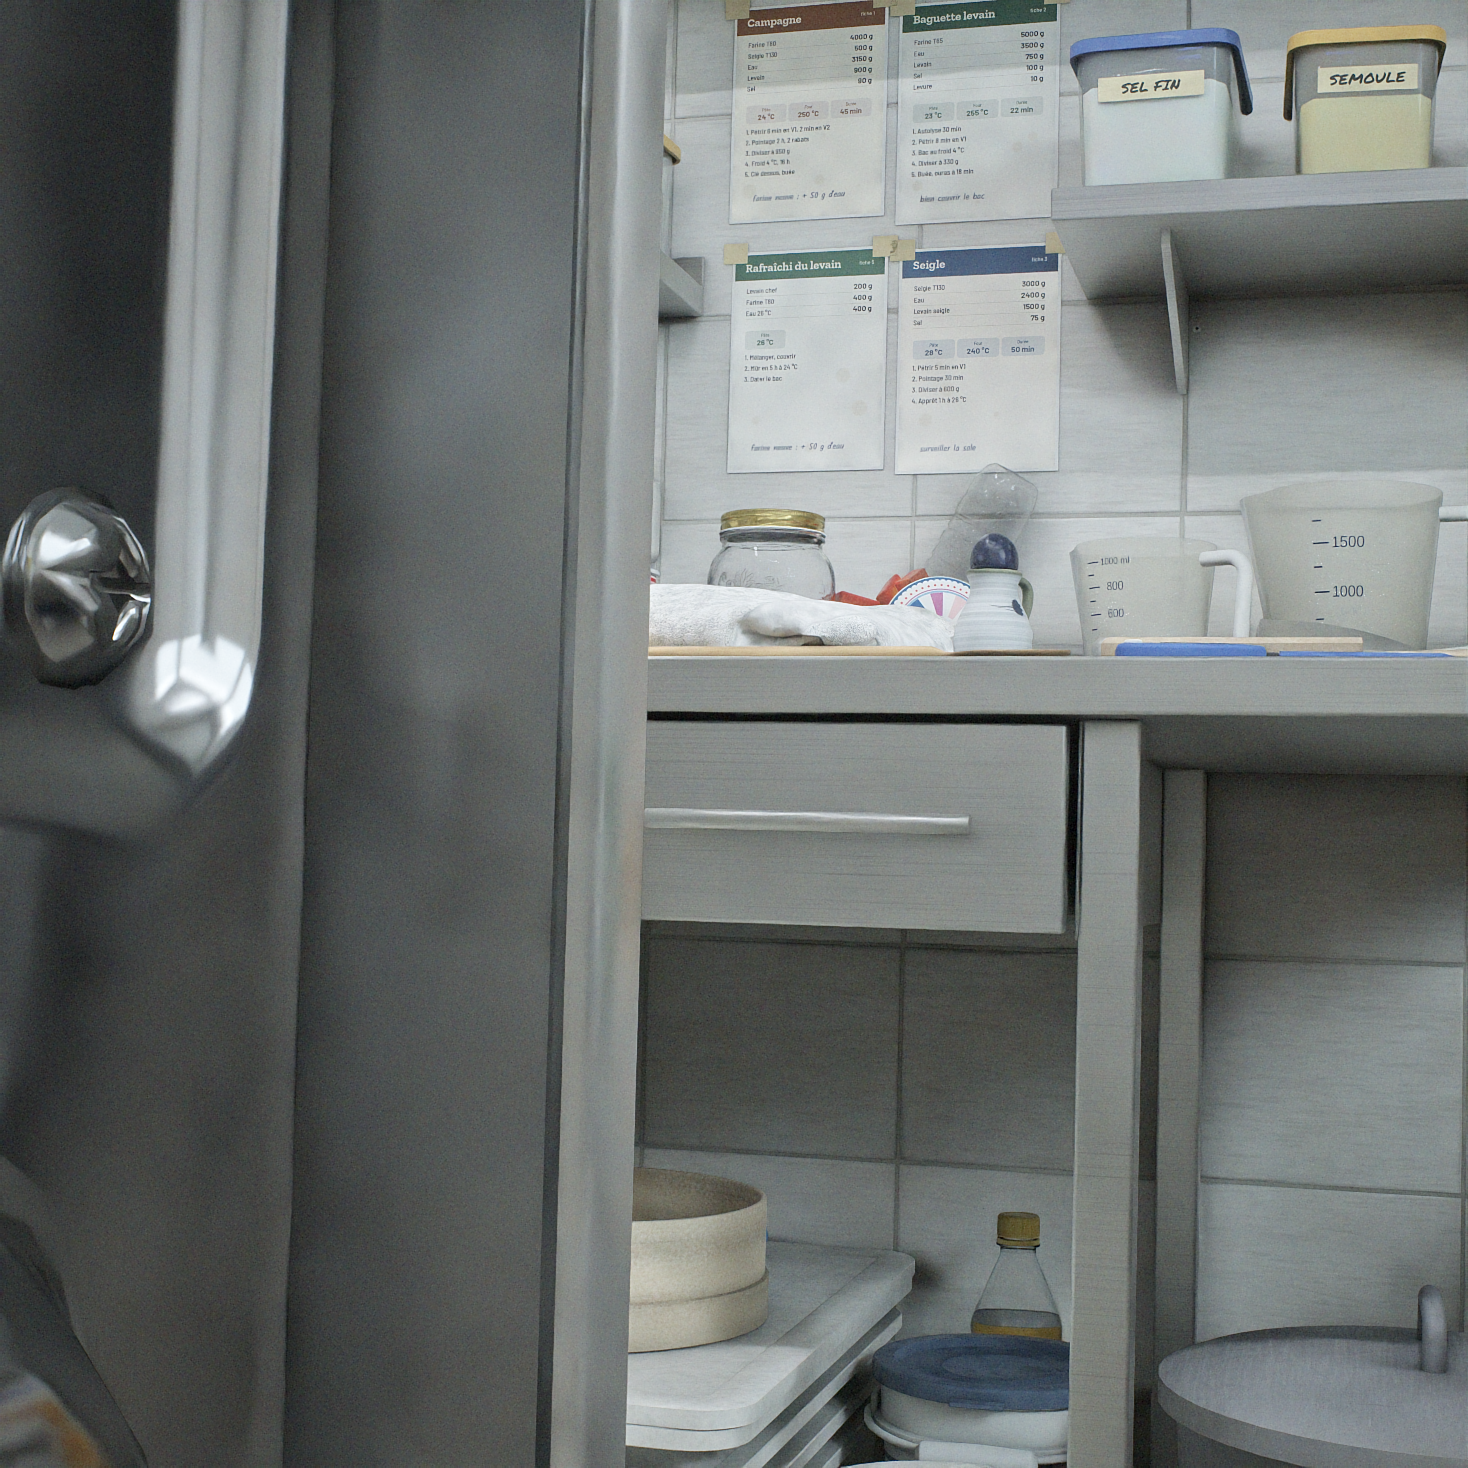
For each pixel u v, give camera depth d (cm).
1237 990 192.2
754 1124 203.4
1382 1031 188.6
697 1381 144.0
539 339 15.1
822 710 132.0
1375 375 192.3
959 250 203.1
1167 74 177.0
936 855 130.7
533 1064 14.8
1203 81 176.1
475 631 15.1
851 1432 171.8
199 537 14.3
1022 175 201.9
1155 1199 186.6
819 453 205.6
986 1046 198.0
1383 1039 188.5
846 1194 200.6
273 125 14.7
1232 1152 191.4
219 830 13.9
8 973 11.8
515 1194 14.8
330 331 15.6
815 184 207.4
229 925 14.1
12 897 11.9
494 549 15.1
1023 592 152.1
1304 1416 136.5
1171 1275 185.6
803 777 133.3
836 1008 202.0
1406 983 188.3
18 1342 10.1
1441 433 190.4
